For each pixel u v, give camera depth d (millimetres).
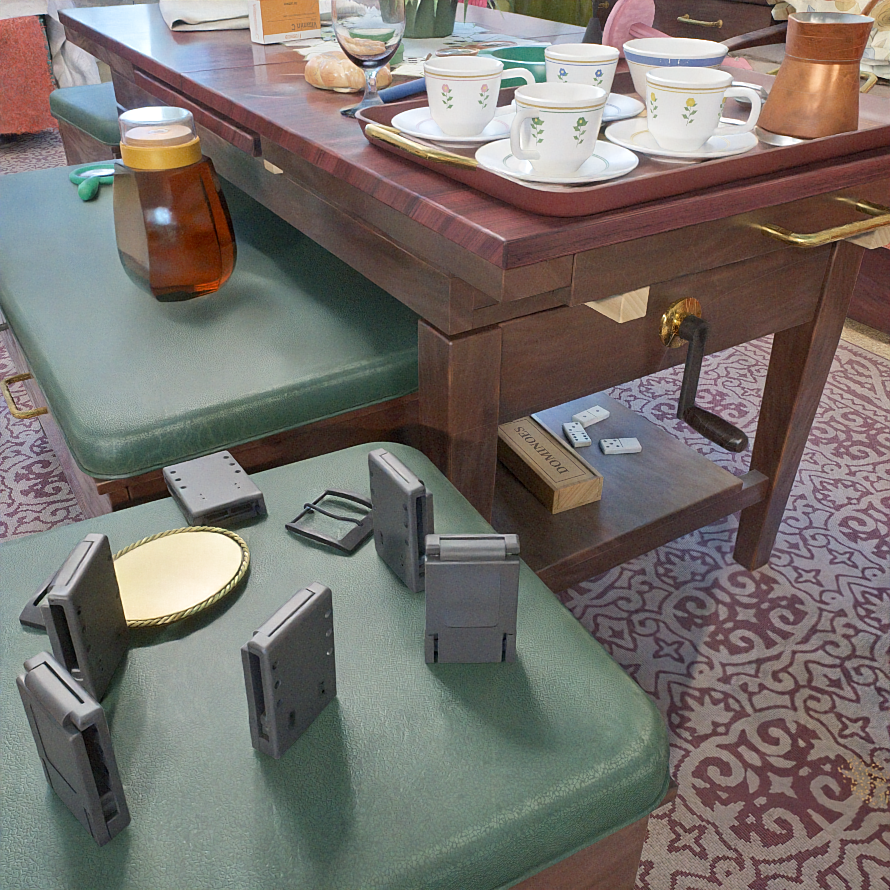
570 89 615
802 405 1026
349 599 518
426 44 1118
